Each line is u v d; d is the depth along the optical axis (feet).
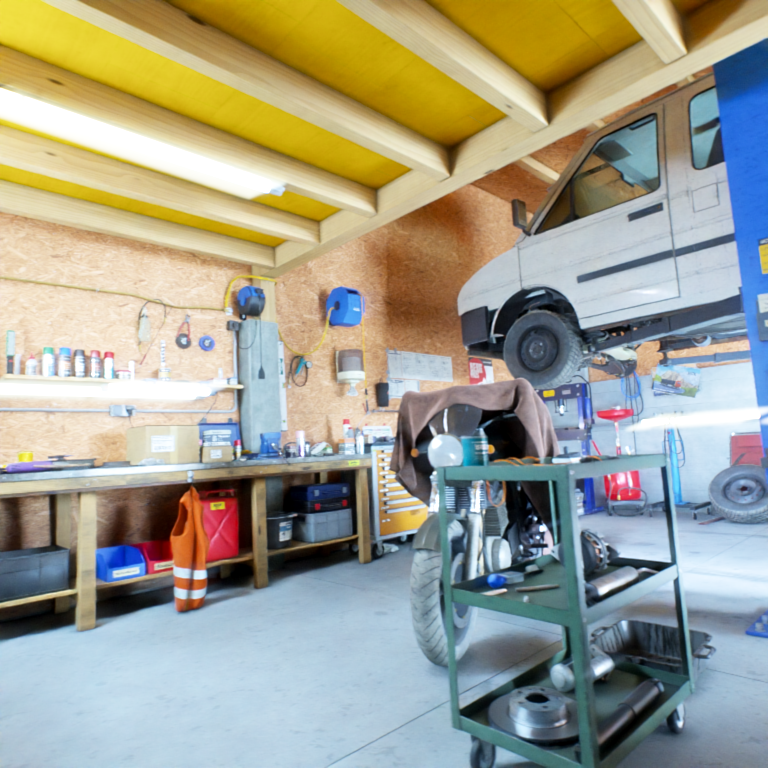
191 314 14.075
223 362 14.527
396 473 9.645
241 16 6.882
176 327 13.761
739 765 4.891
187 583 10.741
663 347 16.955
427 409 9.057
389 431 17.633
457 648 7.369
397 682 6.999
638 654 7.463
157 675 7.635
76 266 12.337
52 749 5.784
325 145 9.872
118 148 9.629
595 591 4.649
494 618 9.361
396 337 19.163
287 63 7.752
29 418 11.368
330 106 8.249
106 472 10.264
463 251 22.478
